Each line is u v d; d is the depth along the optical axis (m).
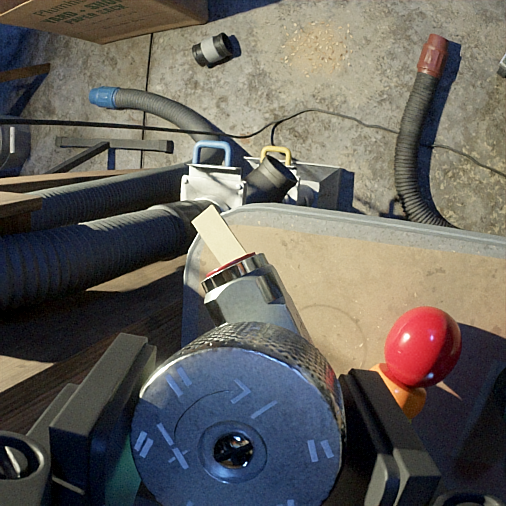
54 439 0.052
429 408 0.350
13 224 0.394
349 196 1.248
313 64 1.212
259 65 1.268
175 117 1.324
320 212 0.361
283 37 1.228
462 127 1.106
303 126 1.257
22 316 0.398
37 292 0.367
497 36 1.013
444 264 0.328
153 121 1.417
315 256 0.362
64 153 1.566
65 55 1.499
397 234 0.337
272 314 0.119
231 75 1.302
